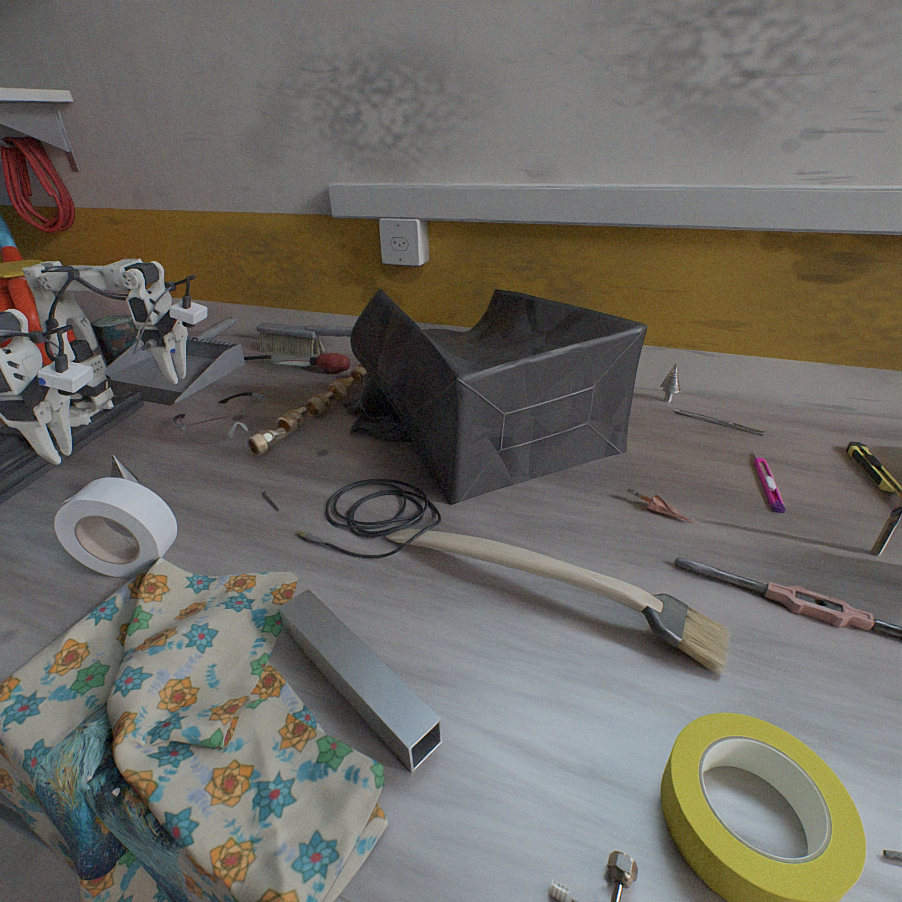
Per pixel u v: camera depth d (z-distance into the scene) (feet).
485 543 1.942
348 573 2.018
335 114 3.224
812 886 1.062
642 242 2.952
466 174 3.117
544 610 1.838
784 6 2.289
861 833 1.137
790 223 2.556
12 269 3.912
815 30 2.291
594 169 2.861
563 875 1.192
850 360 2.863
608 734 1.462
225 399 3.279
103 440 2.955
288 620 1.706
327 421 3.067
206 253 4.120
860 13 2.217
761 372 3.060
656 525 2.201
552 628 1.772
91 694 1.606
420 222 3.249
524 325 2.747
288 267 3.904
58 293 2.394
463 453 2.212
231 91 3.395
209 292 4.308
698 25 2.421
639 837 1.251
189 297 2.385
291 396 3.368
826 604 1.775
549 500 2.368
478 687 1.595
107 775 1.393
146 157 3.883
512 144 2.948
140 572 1.952
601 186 2.784
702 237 2.833
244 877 1.169
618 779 1.362
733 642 1.704
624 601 1.700
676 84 2.555
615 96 2.667
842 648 1.673
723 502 2.318
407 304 3.691
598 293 3.177
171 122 3.664
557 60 2.681
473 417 2.125
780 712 1.500
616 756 1.411
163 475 2.634
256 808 1.308
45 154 4.168
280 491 2.488
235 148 3.583
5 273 3.803
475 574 1.994
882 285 2.648
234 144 3.571
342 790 1.327
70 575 2.054
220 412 3.206
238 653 1.701
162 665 1.593
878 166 2.433
